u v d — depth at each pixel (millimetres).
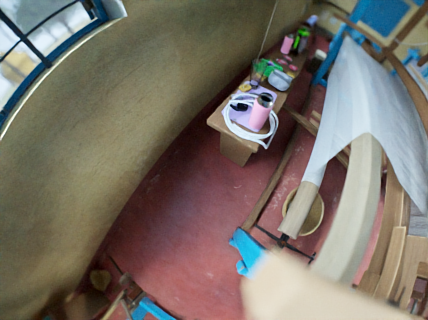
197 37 557
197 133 1164
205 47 661
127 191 830
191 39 539
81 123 346
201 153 1102
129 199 896
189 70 700
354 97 284
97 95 350
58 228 367
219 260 828
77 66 228
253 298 56
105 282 623
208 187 1012
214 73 934
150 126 722
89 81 293
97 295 593
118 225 901
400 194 193
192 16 430
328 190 965
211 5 442
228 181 1024
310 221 811
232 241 734
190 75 738
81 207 490
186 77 721
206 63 778
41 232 275
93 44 227
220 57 850
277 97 605
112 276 735
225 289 741
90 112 360
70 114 289
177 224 922
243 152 821
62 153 316
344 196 194
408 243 121
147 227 909
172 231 903
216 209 957
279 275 56
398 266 98
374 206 138
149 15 297
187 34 496
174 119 888
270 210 941
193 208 962
